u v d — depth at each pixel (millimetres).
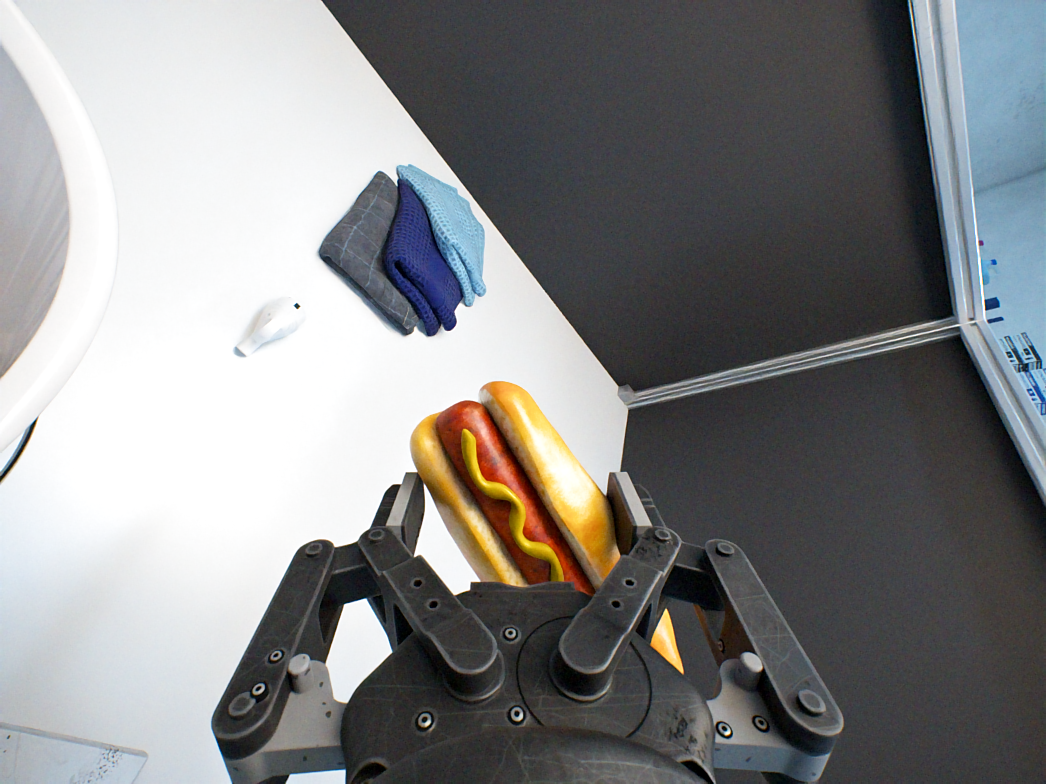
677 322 892
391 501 174
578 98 644
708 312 855
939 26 483
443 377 650
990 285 3389
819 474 729
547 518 179
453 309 653
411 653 111
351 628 468
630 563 132
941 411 679
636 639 116
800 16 521
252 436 438
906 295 730
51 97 169
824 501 699
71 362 156
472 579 605
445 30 626
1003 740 461
